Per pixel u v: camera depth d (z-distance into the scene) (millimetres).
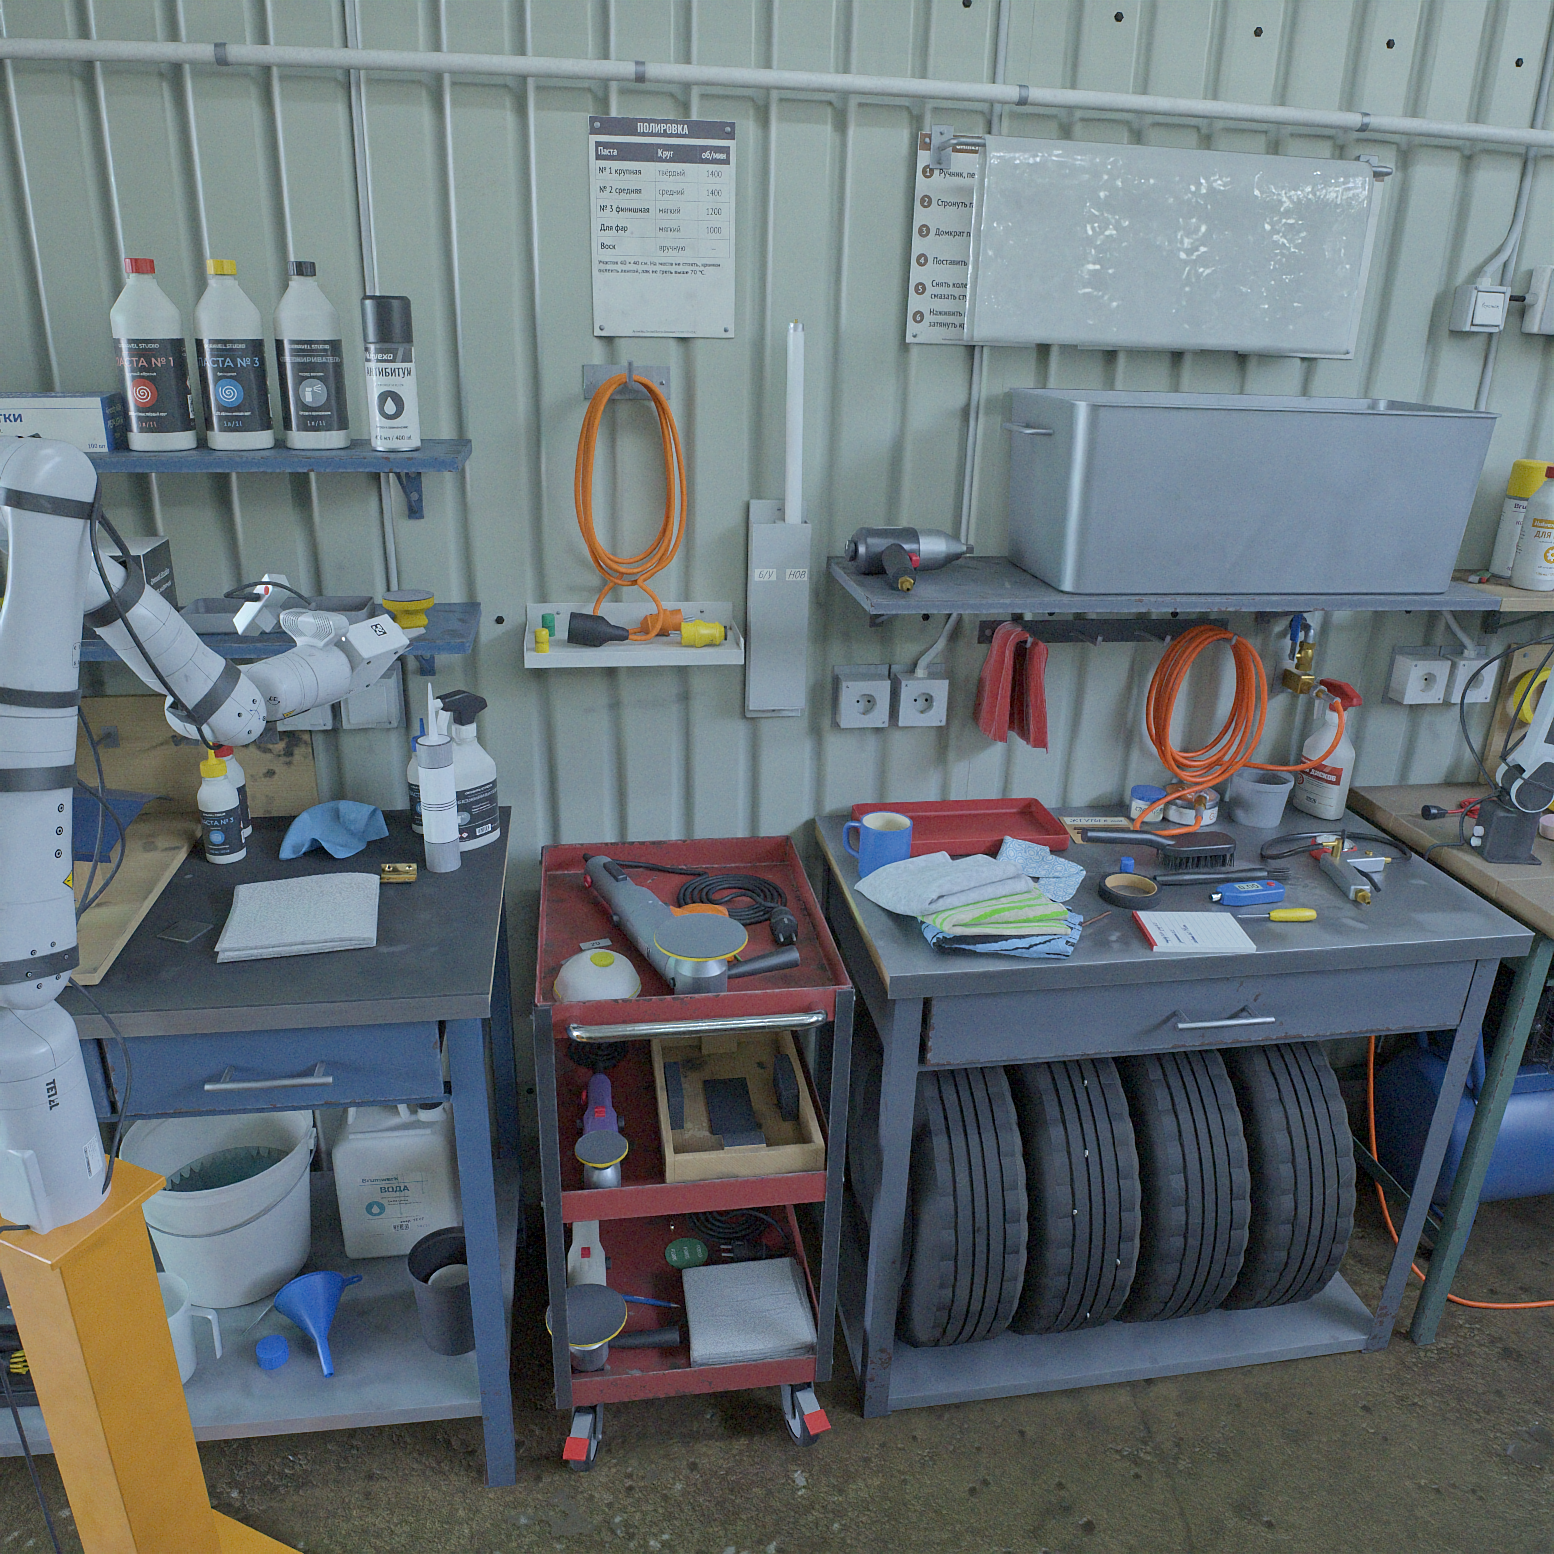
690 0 1647
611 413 1832
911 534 1798
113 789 1702
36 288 1647
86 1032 1407
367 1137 1930
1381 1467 1874
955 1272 1788
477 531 1853
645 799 2056
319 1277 1845
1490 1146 1954
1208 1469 1870
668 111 1684
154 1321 1265
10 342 1656
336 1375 1782
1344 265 1816
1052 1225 1803
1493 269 1927
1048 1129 1826
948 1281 1785
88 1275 1173
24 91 1552
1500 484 2095
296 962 1519
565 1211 1663
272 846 1841
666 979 1648
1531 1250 2336
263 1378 1771
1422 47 1819
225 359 1548
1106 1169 1815
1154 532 1697
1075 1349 2048
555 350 1776
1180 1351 2047
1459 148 1872
